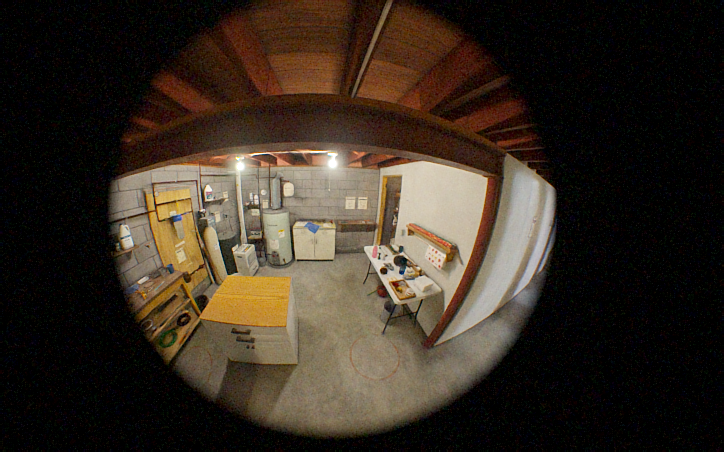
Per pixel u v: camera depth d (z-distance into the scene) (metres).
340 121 0.526
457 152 0.585
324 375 0.873
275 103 0.435
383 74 0.502
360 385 0.765
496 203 0.664
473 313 0.955
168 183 1.128
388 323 1.460
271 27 0.241
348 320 1.574
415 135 0.556
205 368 0.642
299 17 0.219
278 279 1.322
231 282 1.151
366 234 3.377
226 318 0.749
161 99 0.233
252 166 2.869
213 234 1.788
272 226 2.502
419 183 1.683
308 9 0.192
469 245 0.906
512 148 0.471
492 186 0.635
